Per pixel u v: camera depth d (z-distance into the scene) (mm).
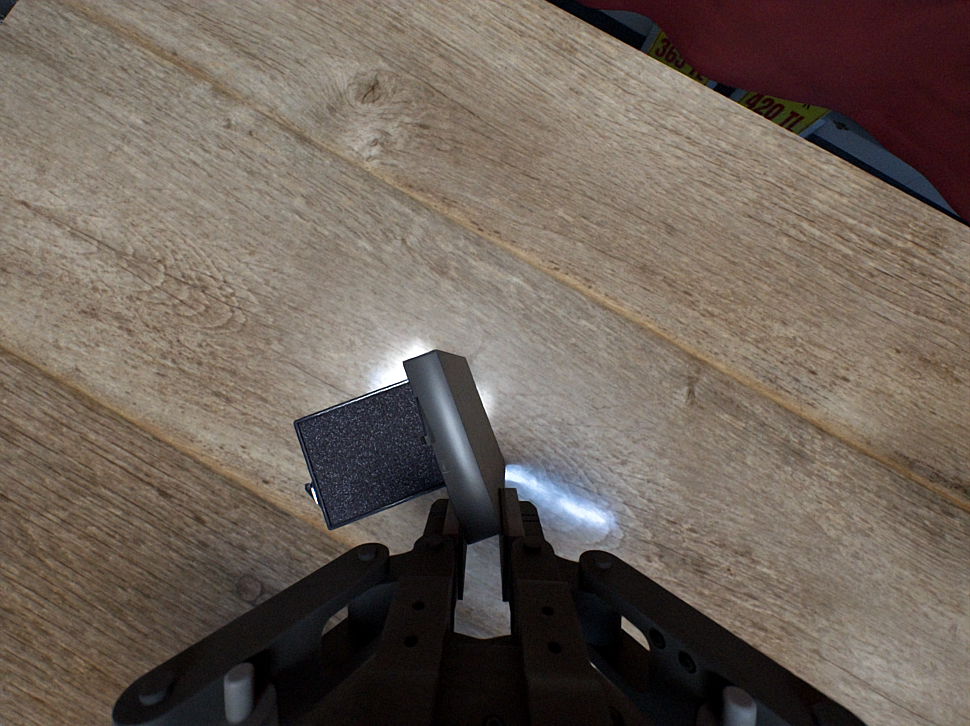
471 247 242
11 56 248
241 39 251
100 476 225
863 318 242
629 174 248
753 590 226
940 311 244
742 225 246
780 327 241
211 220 240
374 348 235
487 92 251
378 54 252
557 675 66
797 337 240
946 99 217
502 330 237
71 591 220
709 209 247
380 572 103
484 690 69
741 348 239
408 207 243
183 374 232
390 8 255
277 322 235
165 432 228
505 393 234
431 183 245
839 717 63
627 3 253
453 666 74
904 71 219
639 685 90
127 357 232
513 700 68
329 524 213
